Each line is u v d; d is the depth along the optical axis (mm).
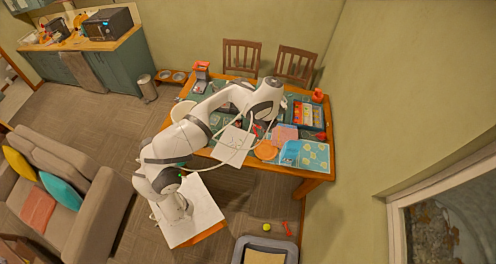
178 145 519
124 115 2279
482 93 289
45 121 2123
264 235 1571
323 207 1258
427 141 485
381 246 607
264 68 2335
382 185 688
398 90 687
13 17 1681
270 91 622
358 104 1068
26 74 2232
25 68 2183
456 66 378
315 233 1250
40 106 2294
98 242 1072
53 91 2514
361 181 867
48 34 1999
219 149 1247
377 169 755
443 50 429
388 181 655
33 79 2405
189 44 2225
